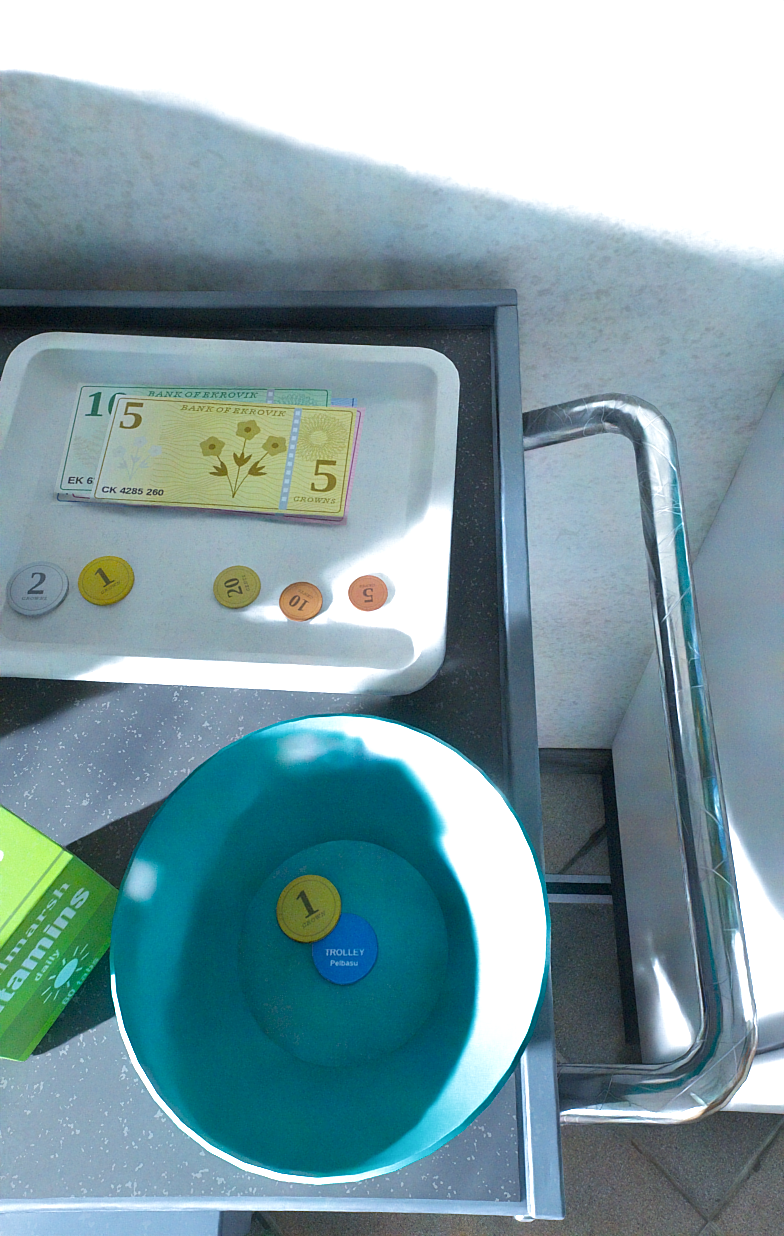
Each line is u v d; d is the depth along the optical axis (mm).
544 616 951
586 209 539
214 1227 396
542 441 587
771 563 661
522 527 483
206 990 386
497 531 501
